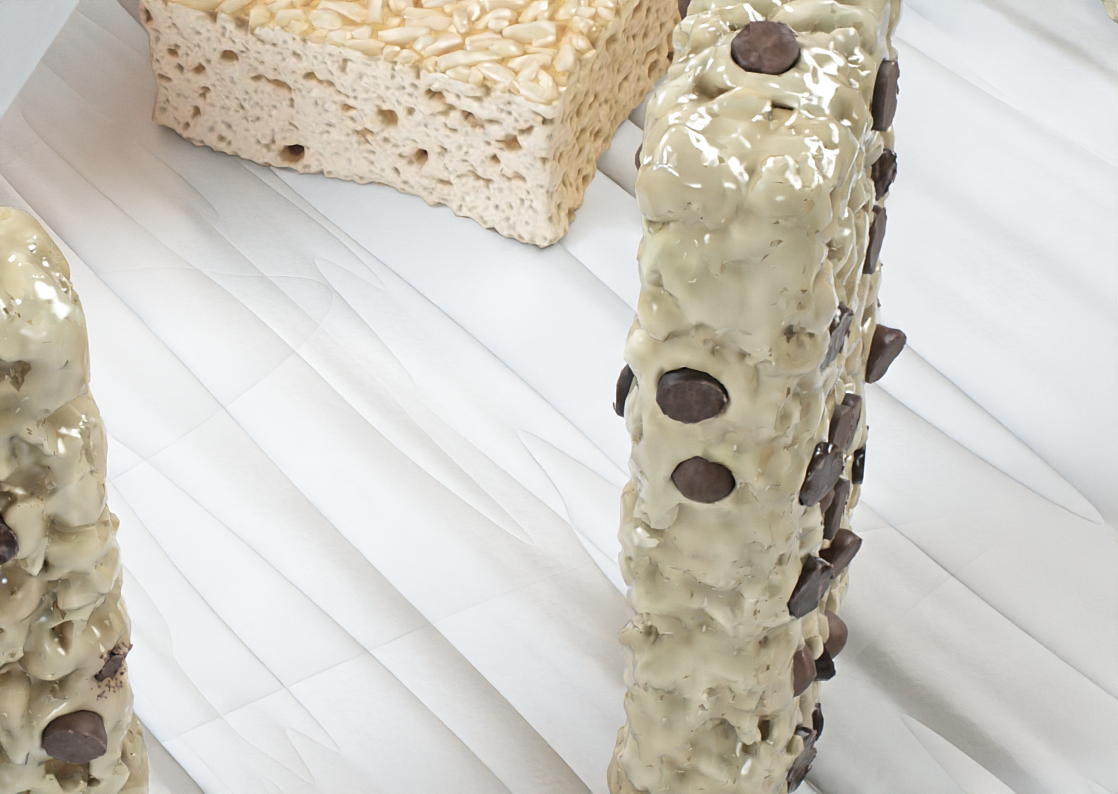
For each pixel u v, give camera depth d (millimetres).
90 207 381
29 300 241
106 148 389
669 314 255
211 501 343
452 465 343
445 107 363
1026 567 324
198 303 367
